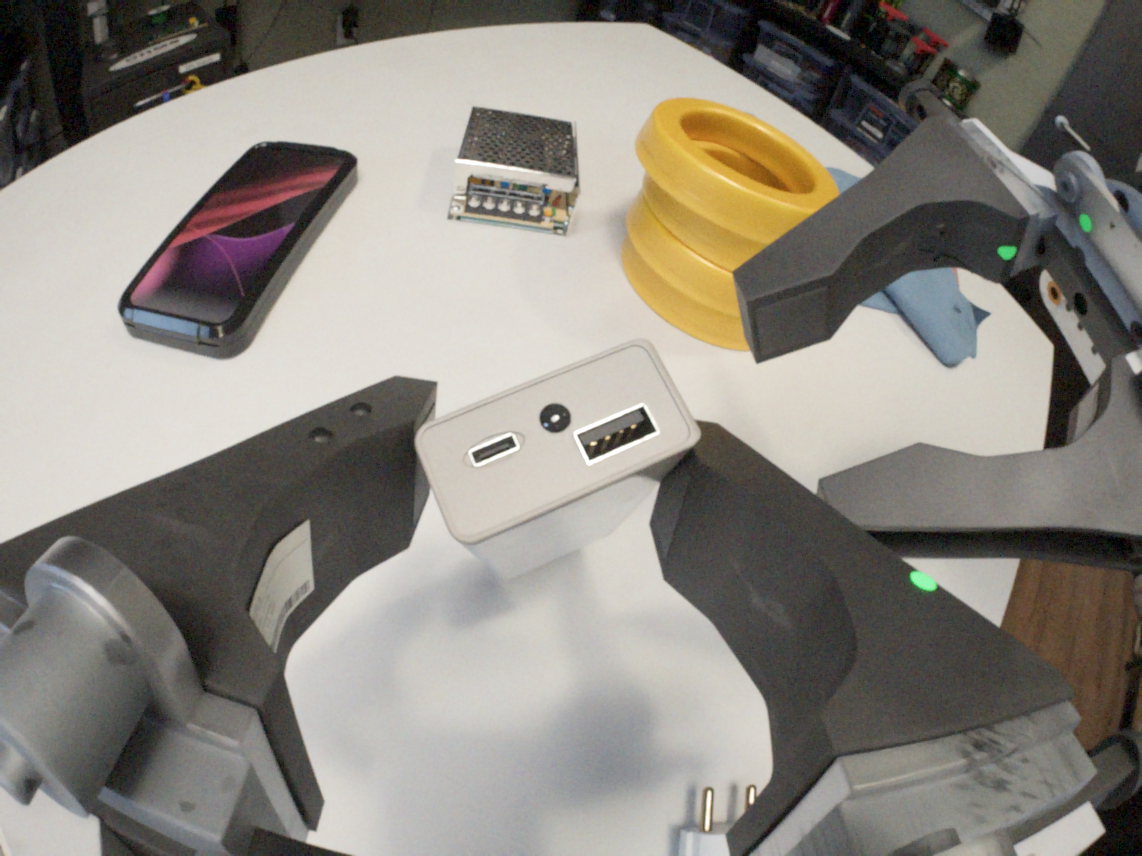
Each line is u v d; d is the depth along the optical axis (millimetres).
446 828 161
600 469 88
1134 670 1210
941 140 107
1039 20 912
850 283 114
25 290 220
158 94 581
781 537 76
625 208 384
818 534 74
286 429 76
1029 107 1138
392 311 281
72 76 544
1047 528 69
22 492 167
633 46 630
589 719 198
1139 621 1364
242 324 232
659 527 109
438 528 226
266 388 238
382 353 265
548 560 179
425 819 161
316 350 257
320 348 258
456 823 163
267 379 241
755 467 93
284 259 260
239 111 361
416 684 189
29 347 204
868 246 108
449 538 225
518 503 85
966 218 103
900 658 50
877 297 409
